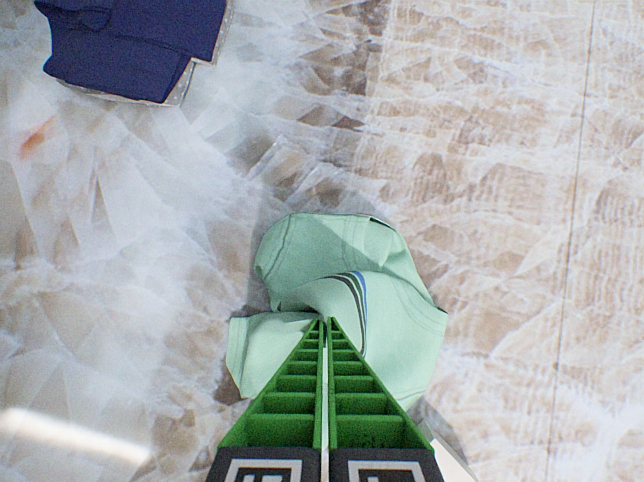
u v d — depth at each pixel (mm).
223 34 308
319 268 260
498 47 295
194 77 304
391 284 242
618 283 258
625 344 250
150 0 286
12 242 285
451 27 300
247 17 311
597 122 280
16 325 273
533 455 241
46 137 300
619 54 289
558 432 242
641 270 258
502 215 270
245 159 288
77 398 261
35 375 266
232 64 304
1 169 297
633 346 250
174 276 274
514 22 298
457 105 288
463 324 258
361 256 251
